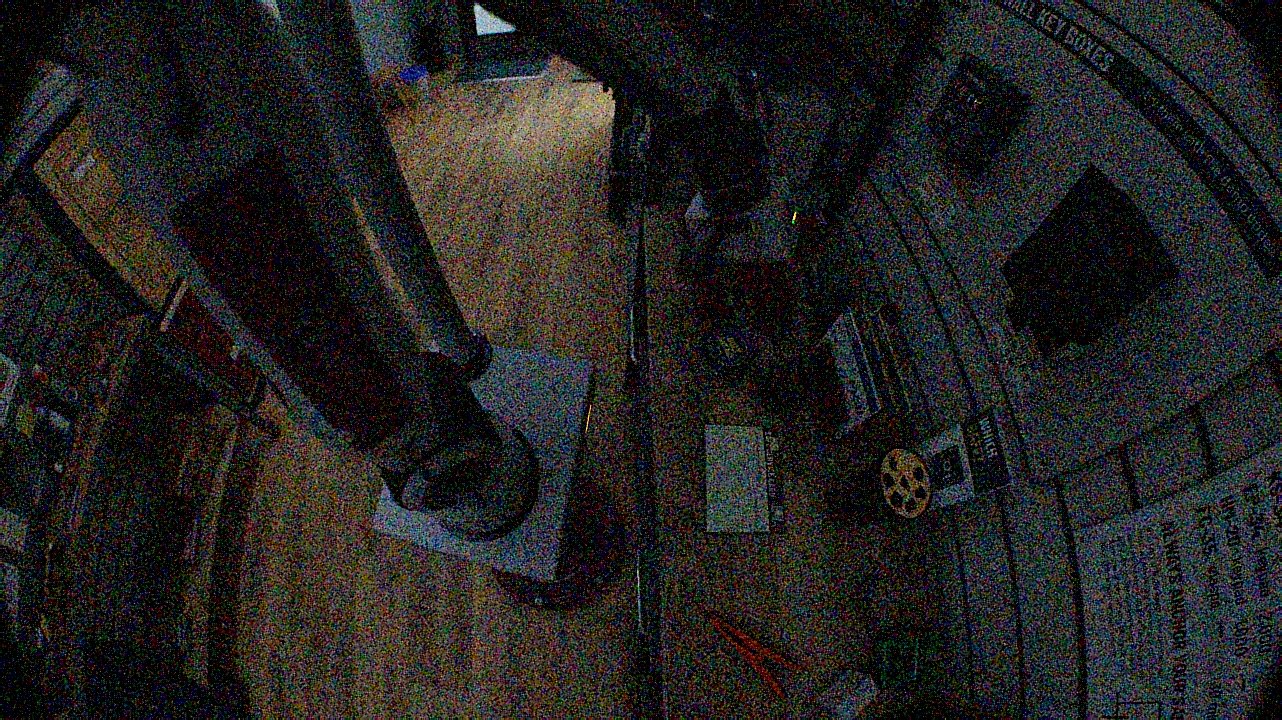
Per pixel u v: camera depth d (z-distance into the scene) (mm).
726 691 401
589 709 1020
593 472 1391
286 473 1198
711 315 639
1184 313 133
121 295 486
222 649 785
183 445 776
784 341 645
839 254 770
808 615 452
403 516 450
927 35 419
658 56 174
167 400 886
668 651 421
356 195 268
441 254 1776
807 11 793
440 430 284
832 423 549
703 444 546
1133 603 161
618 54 167
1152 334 173
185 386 1000
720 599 456
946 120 378
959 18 343
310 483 1204
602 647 1123
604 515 1282
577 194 2054
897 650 393
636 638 1148
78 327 388
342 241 136
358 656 961
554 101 2585
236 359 1112
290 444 1254
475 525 405
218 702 561
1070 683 206
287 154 88
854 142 716
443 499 308
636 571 561
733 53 198
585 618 1162
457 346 500
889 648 402
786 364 543
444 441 282
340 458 1273
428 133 2307
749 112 250
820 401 589
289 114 81
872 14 543
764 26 604
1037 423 330
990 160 363
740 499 515
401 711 906
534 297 1705
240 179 74
